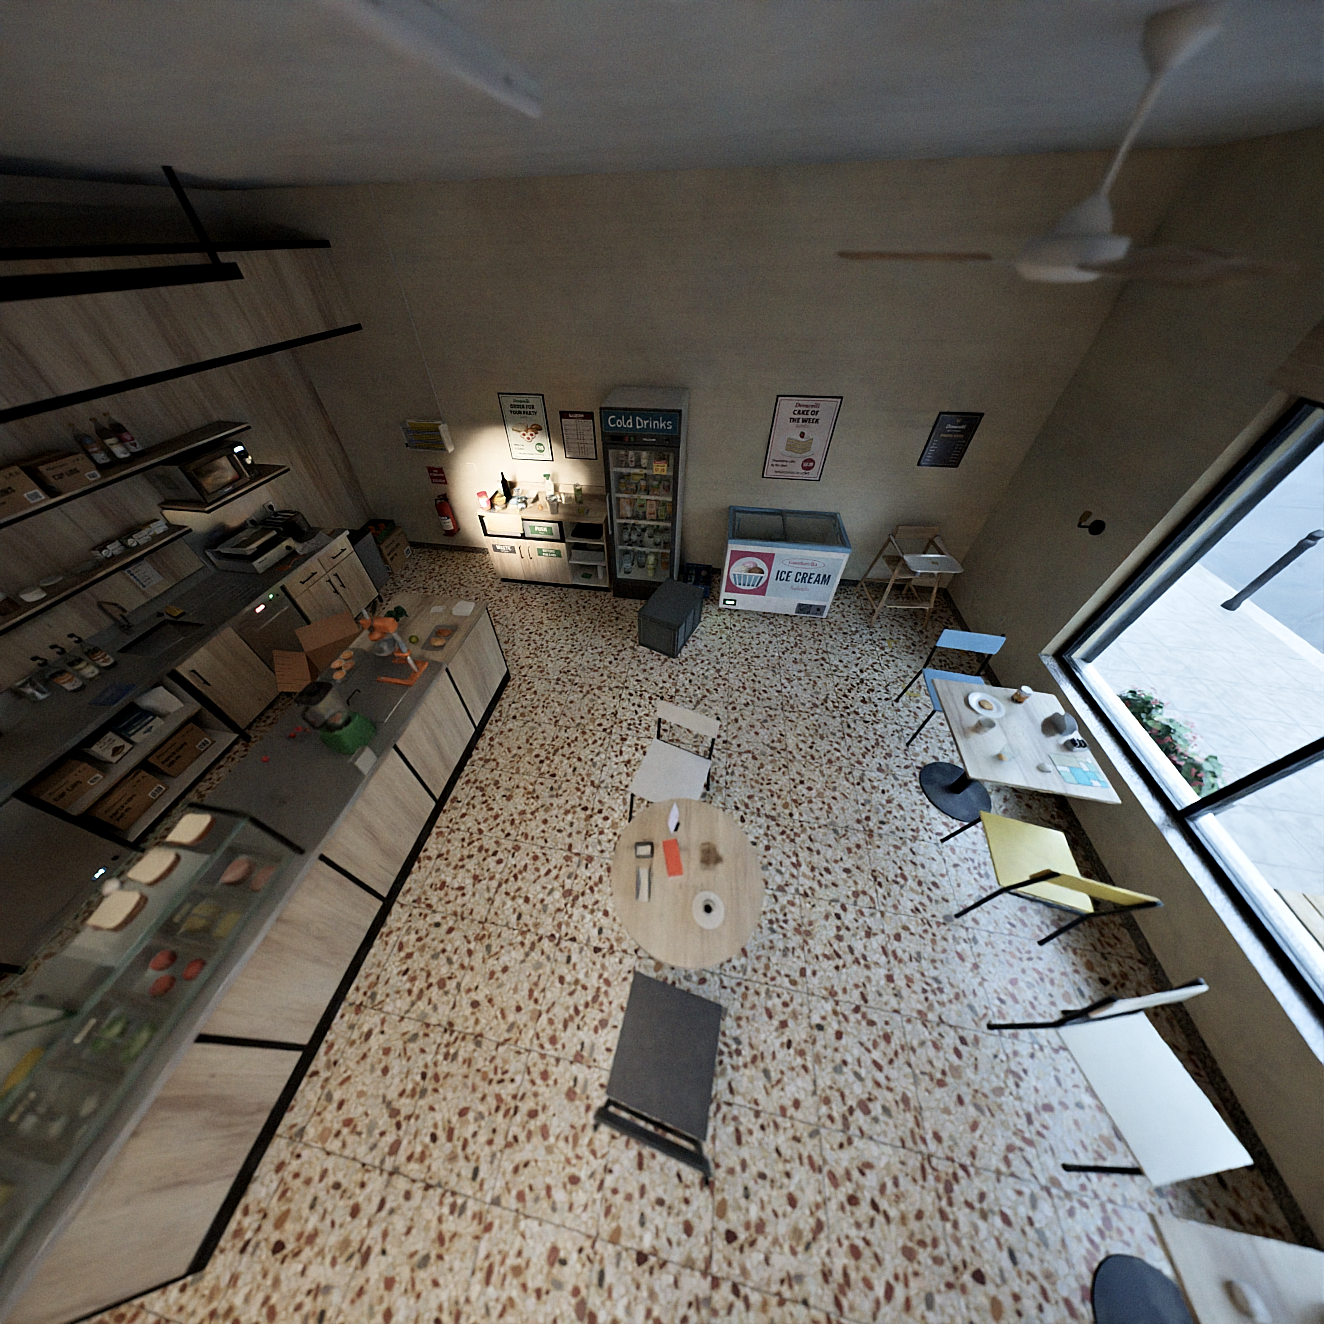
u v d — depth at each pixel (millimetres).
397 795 2459
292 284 3165
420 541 5369
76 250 2114
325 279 3415
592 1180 1780
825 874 2607
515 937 2401
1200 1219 1684
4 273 1916
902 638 4088
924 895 2515
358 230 3325
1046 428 3352
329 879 2036
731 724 3411
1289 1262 1206
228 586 3407
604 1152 1833
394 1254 1659
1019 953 2307
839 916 2446
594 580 4668
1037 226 2690
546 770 3147
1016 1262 1621
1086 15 844
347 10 605
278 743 2332
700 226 2965
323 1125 1904
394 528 5029
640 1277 1612
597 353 3605
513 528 4243
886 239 2847
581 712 3523
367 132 1625
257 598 3289
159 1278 1485
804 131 1788
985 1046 2049
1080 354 3064
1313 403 1924
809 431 3707
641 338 3476
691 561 4851
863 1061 2019
